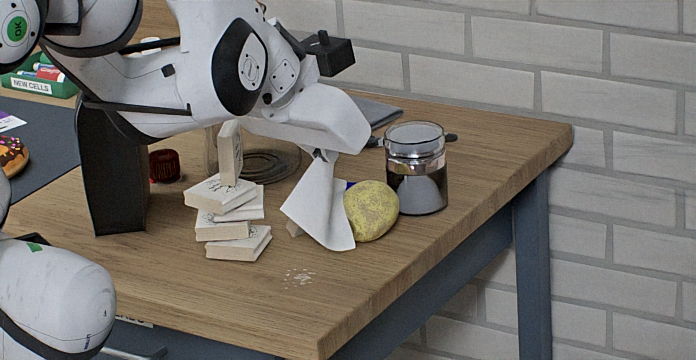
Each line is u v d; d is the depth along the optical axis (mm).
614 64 2377
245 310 1998
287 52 1947
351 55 2032
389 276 2050
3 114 2646
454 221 2177
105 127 2170
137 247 2177
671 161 2390
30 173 2421
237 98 1828
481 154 2368
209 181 2123
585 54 2399
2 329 1656
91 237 2215
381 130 2476
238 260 2121
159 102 1846
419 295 2274
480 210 2229
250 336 1973
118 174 2195
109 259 2151
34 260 1657
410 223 2181
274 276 2073
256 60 1857
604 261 2521
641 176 2429
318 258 2109
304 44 2045
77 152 2480
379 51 2591
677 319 2491
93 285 1648
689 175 2383
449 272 2340
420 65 2560
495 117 2489
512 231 2589
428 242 2126
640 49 2346
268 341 1960
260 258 2121
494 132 2437
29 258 1661
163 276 2095
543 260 2508
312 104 1959
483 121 2478
